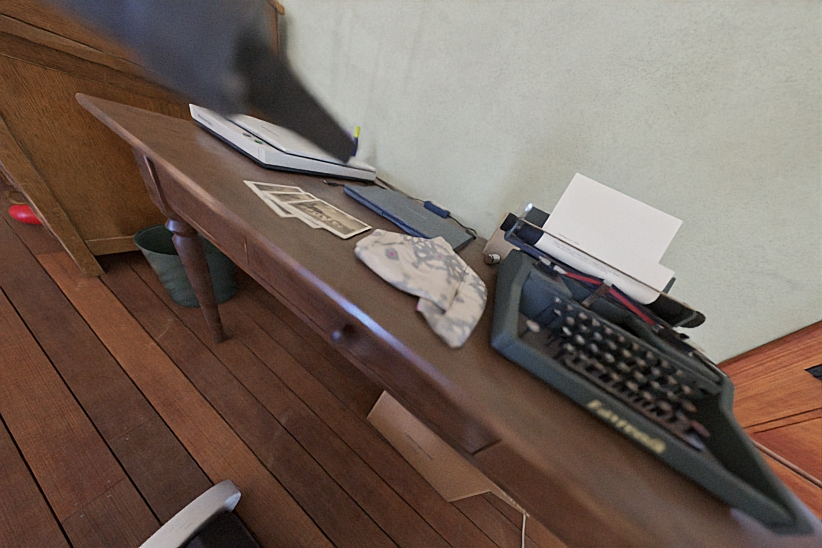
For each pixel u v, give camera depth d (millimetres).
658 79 461
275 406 654
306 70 850
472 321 240
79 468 436
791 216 449
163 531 325
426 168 774
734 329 556
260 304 921
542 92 554
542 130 583
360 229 340
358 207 435
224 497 395
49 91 512
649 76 465
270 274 324
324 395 736
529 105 576
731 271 519
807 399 542
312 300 294
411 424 588
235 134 384
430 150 743
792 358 514
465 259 451
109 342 614
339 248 270
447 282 273
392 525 554
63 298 652
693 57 431
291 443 601
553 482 208
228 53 68
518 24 528
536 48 529
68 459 439
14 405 464
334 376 803
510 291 268
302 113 112
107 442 475
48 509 390
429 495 635
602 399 192
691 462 179
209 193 249
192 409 574
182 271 680
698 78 437
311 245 249
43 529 375
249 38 76
